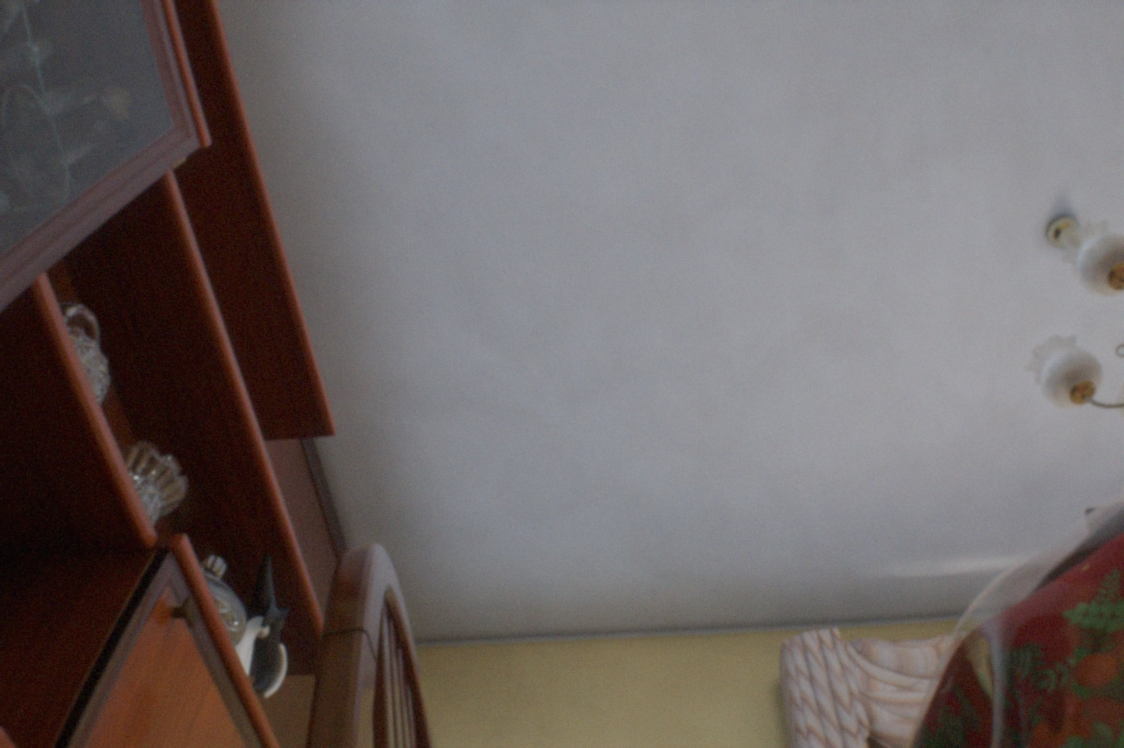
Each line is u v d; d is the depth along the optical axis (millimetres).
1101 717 238
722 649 3056
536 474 2805
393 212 2354
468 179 2299
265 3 2086
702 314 2483
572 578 3037
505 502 2870
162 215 1522
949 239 2341
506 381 2623
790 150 2231
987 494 2785
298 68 2166
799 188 2282
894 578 2985
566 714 2891
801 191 2286
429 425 2718
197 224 1941
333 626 534
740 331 2507
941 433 2668
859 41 2086
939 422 2647
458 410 2684
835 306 2456
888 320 2473
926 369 2552
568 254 2400
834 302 2450
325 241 2405
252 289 2021
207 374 1691
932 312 2456
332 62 2156
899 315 2464
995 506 2809
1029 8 2017
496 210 2340
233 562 1949
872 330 2492
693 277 2424
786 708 2688
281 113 2226
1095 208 2274
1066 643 283
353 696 487
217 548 1929
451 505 2883
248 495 1847
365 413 2702
